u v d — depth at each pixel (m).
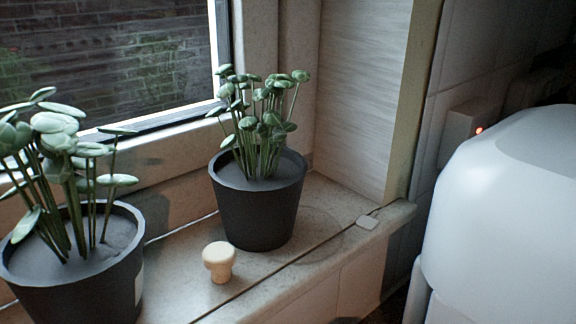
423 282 0.428
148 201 0.420
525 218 0.304
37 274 0.293
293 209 0.418
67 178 0.253
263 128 0.389
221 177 0.419
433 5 0.429
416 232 0.601
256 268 0.407
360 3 0.450
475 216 0.330
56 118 0.251
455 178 0.354
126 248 0.320
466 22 0.478
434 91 0.486
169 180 0.449
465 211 0.337
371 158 0.504
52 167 0.258
